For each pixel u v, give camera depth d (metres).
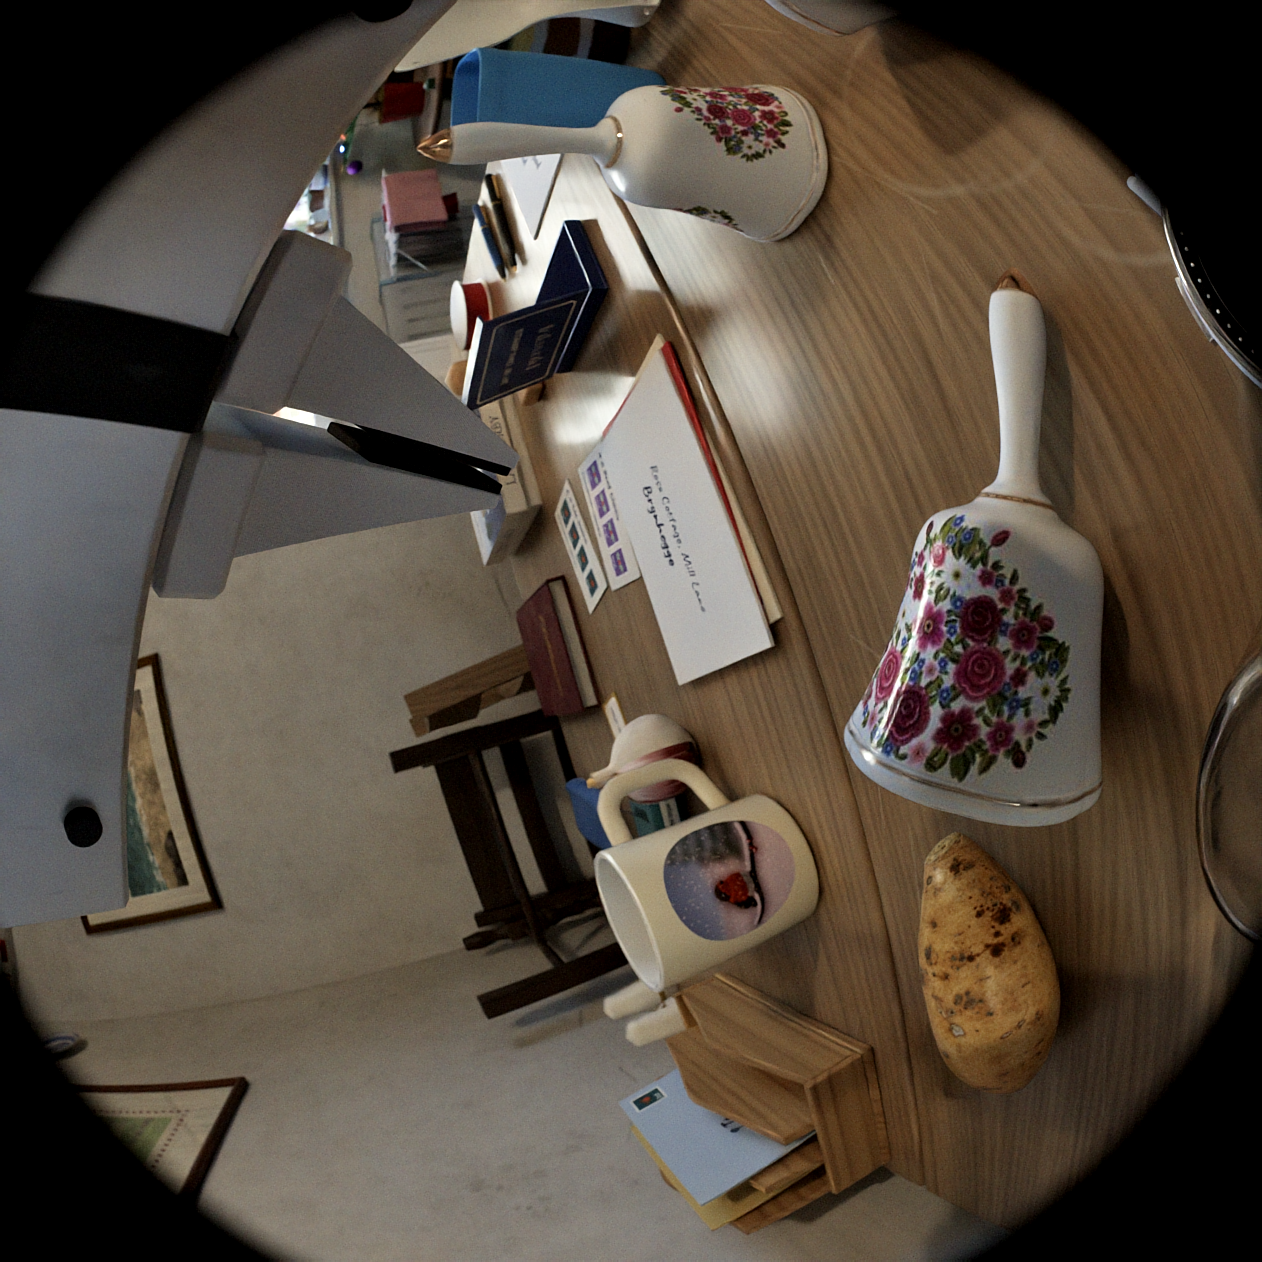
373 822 1.270
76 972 0.929
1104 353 0.113
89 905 0.060
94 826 0.056
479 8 0.188
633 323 0.339
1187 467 0.101
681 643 0.383
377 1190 0.408
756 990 0.419
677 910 0.285
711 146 0.161
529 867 1.353
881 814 0.256
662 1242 0.305
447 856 1.305
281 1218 0.336
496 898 1.270
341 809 1.254
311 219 1.551
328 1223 0.341
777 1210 0.263
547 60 0.188
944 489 0.185
